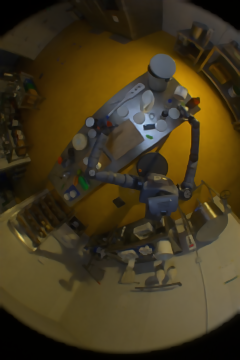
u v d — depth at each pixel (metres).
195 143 0.630
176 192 0.681
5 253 0.691
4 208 3.154
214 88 1.037
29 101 1.578
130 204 2.198
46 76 1.662
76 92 1.708
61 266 1.639
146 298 0.748
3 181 3.537
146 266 1.440
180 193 0.682
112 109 0.898
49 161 2.437
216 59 0.548
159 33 0.755
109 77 1.483
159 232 1.773
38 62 1.471
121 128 0.911
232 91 0.706
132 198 2.141
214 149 1.442
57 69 1.548
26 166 2.898
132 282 1.139
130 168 1.957
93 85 1.596
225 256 0.609
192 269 0.841
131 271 1.412
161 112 0.807
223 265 0.521
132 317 0.431
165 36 0.772
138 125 0.895
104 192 2.260
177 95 0.649
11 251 0.863
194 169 0.696
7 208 3.345
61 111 1.920
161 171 1.578
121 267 1.726
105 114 0.929
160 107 0.794
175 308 0.368
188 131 1.501
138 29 0.658
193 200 1.832
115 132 0.935
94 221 2.662
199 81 1.096
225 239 0.826
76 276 1.692
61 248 2.040
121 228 2.234
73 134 2.023
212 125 1.323
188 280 0.710
